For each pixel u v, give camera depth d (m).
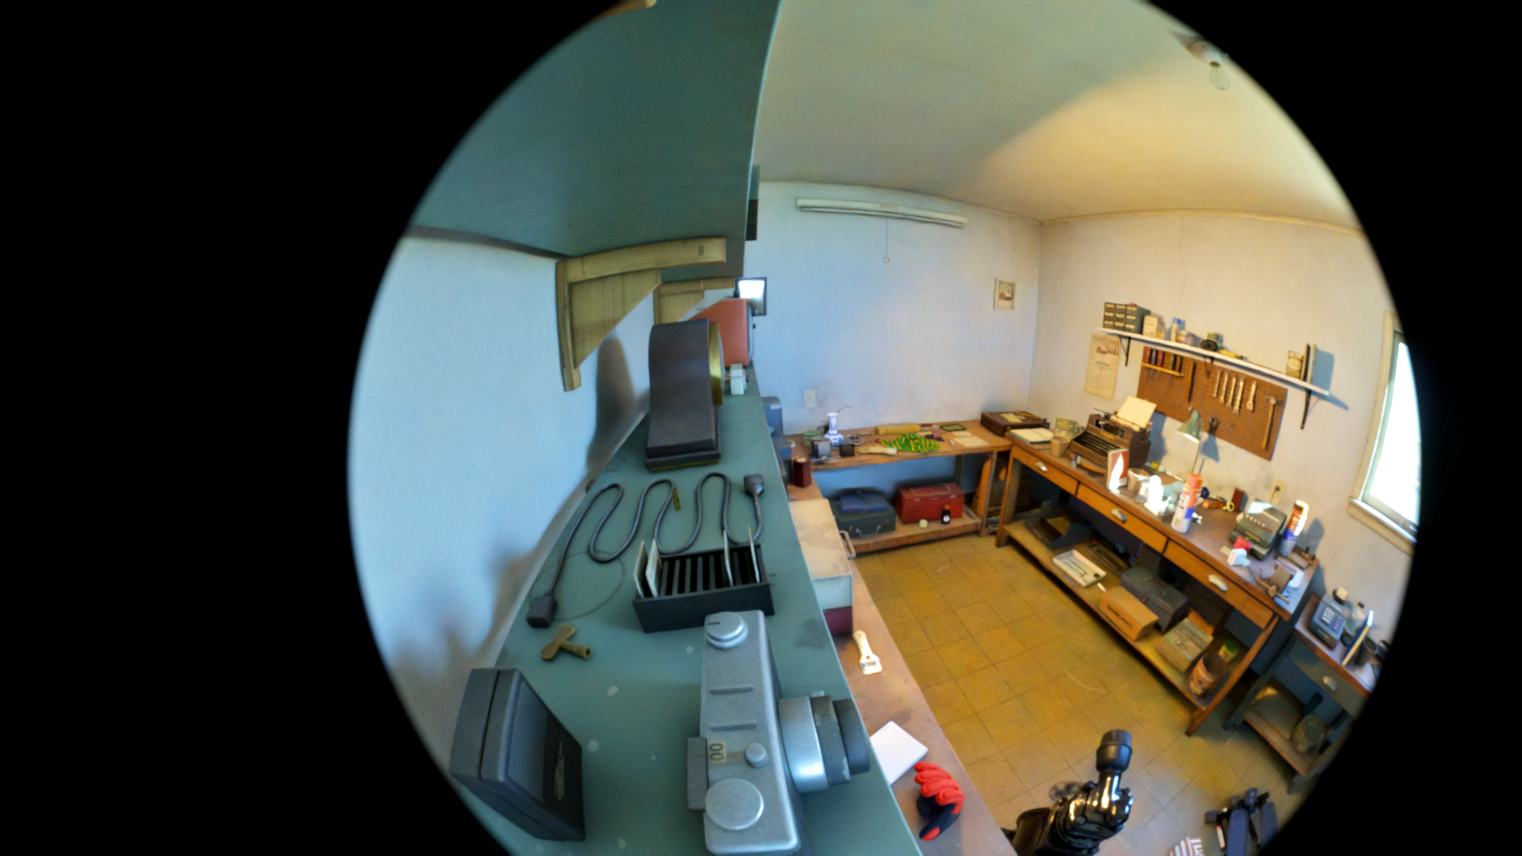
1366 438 0.753
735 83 0.108
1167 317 1.826
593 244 0.355
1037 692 1.620
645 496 0.469
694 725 0.194
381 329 0.087
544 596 0.252
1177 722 1.285
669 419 0.584
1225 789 0.842
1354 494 0.829
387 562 0.099
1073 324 2.592
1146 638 1.624
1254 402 1.369
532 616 0.227
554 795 0.092
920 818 0.498
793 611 0.303
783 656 0.258
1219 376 1.555
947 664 1.822
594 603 0.277
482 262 0.209
